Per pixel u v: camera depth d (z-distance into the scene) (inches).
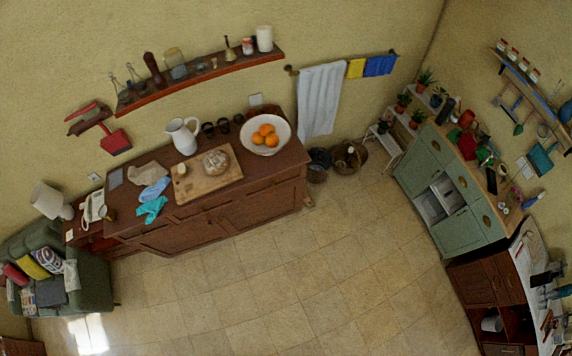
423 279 58.71
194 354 48.43
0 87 12.18
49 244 37.92
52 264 37.43
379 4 37.17
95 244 50.17
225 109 48.21
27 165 27.39
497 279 34.86
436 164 53.87
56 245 40.15
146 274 61.65
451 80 51.34
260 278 62.48
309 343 51.34
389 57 48.53
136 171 41.60
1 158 19.90
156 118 41.27
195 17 28.31
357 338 51.10
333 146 83.13
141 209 38.74
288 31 37.58
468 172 42.45
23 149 24.28
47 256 35.75
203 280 61.82
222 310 56.92
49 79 20.46
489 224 38.16
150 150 47.44
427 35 49.17
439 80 55.97
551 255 25.07
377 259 63.99
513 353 22.78
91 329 46.55
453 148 45.46
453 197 57.16
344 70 47.48
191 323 54.05
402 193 75.98
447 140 46.77
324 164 80.59
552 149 23.74
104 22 20.58
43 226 36.96
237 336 52.63
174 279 61.48
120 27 22.95
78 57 21.92
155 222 41.00
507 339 27.27
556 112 18.86
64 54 19.64
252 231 70.62
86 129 32.65
